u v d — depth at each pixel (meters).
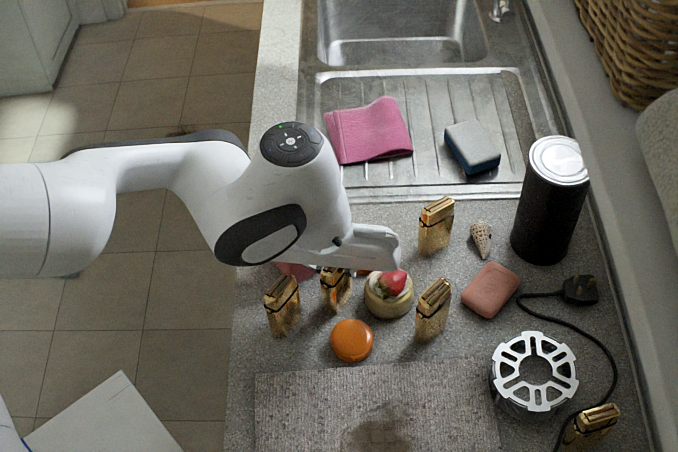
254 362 1.050
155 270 2.284
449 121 1.361
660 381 0.374
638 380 1.002
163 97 2.820
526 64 1.457
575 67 0.541
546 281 1.120
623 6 0.452
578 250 1.156
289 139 0.775
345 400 0.996
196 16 3.174
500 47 1.495
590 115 0.506
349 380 1.016
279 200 0.780
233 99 2.790
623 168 0.472
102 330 2.146
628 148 0.484
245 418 0.994
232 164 0.815
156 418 1.200
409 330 1.075
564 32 0.571
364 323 1.065
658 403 0.376
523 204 1.076
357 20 1.758
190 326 2.148
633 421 0.962
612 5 0.478
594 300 1.068
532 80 1.424
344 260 0.973
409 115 1.371
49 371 2.058
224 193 0.788
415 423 0.970
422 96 1.409
